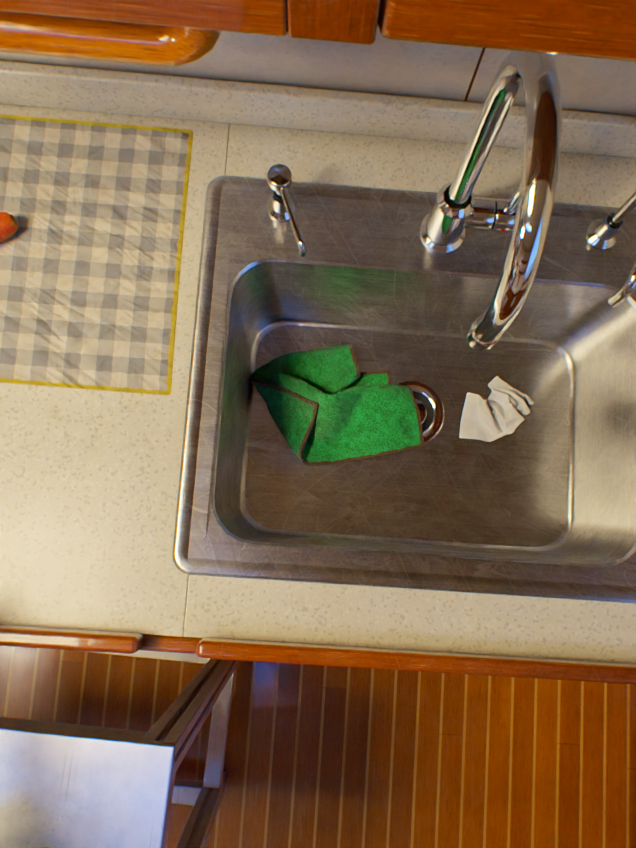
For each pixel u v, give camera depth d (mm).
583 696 1616
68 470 748
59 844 730
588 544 860
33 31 316
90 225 786
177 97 768
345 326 957
